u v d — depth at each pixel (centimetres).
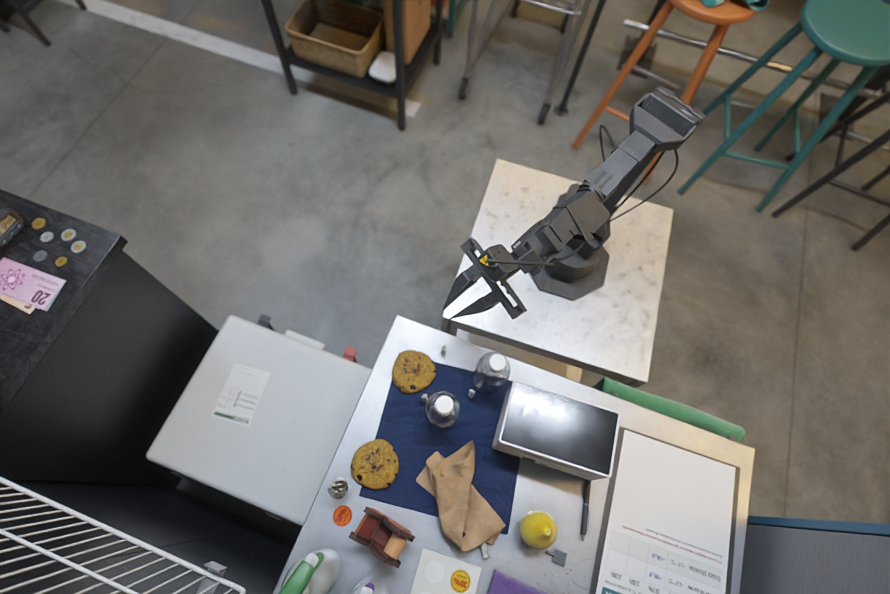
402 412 90.4
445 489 81.3
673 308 189.2
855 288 196.3
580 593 80.1
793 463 167.8
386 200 203.3
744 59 208.8
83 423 105.5
